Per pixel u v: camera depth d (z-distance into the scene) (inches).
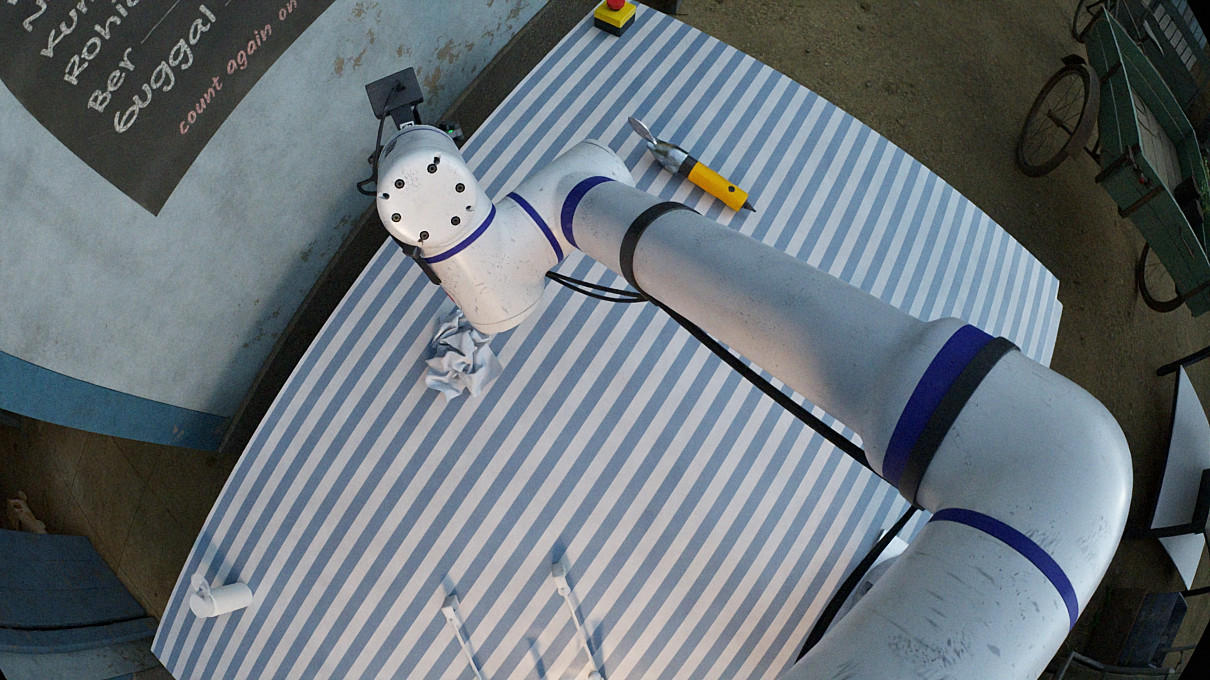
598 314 38.09
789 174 40.92
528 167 40.91
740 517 34.72
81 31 15.79
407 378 36.97
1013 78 80.27
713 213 40.00
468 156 41.20
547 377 37.02
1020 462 8.17
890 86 77.64
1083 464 7.18
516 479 35.37
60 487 59.85
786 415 36.37
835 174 41.01
